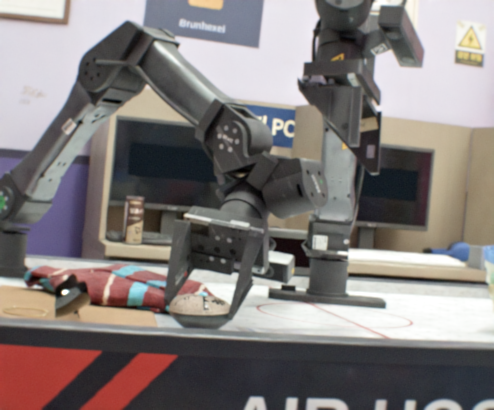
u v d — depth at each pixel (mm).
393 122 3608
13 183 1557
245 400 1086
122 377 1050
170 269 1251
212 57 3455
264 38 3499
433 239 3675
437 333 1406
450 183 3680
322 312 1532
